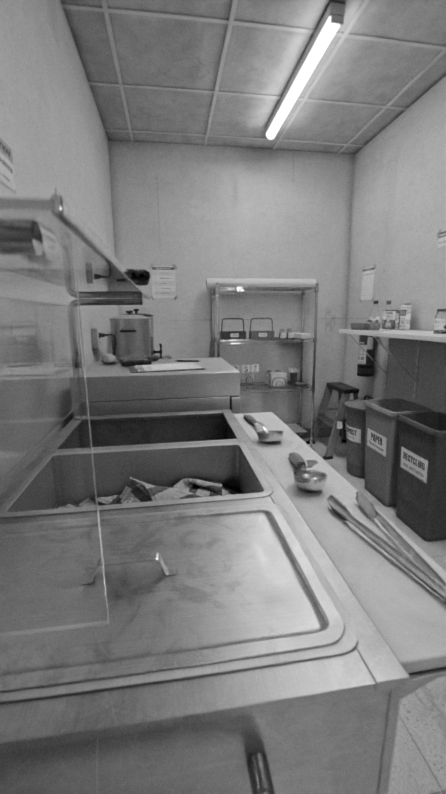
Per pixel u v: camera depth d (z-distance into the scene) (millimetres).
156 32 1899
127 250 3274
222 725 357
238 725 360
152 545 605
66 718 339
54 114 1547
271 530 644
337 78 2292
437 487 1989
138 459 1042
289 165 3334
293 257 3508
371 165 3123
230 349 3595
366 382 3375
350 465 2956
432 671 414
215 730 357
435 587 501
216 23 1845
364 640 421
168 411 1542
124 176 3150
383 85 2362
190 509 712
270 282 3348
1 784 332
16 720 337
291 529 641
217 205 3311
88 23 1828
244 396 3714
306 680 375
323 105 2594
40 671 380
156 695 361
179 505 734
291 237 3467
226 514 693
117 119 2750
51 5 1540
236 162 3262
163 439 1460
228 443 1084
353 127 2903
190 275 3399
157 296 3391
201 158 3212
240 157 3259
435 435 1916
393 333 2209
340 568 563
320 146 3233
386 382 3056
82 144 2077
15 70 1137
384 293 3029
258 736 367
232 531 643
